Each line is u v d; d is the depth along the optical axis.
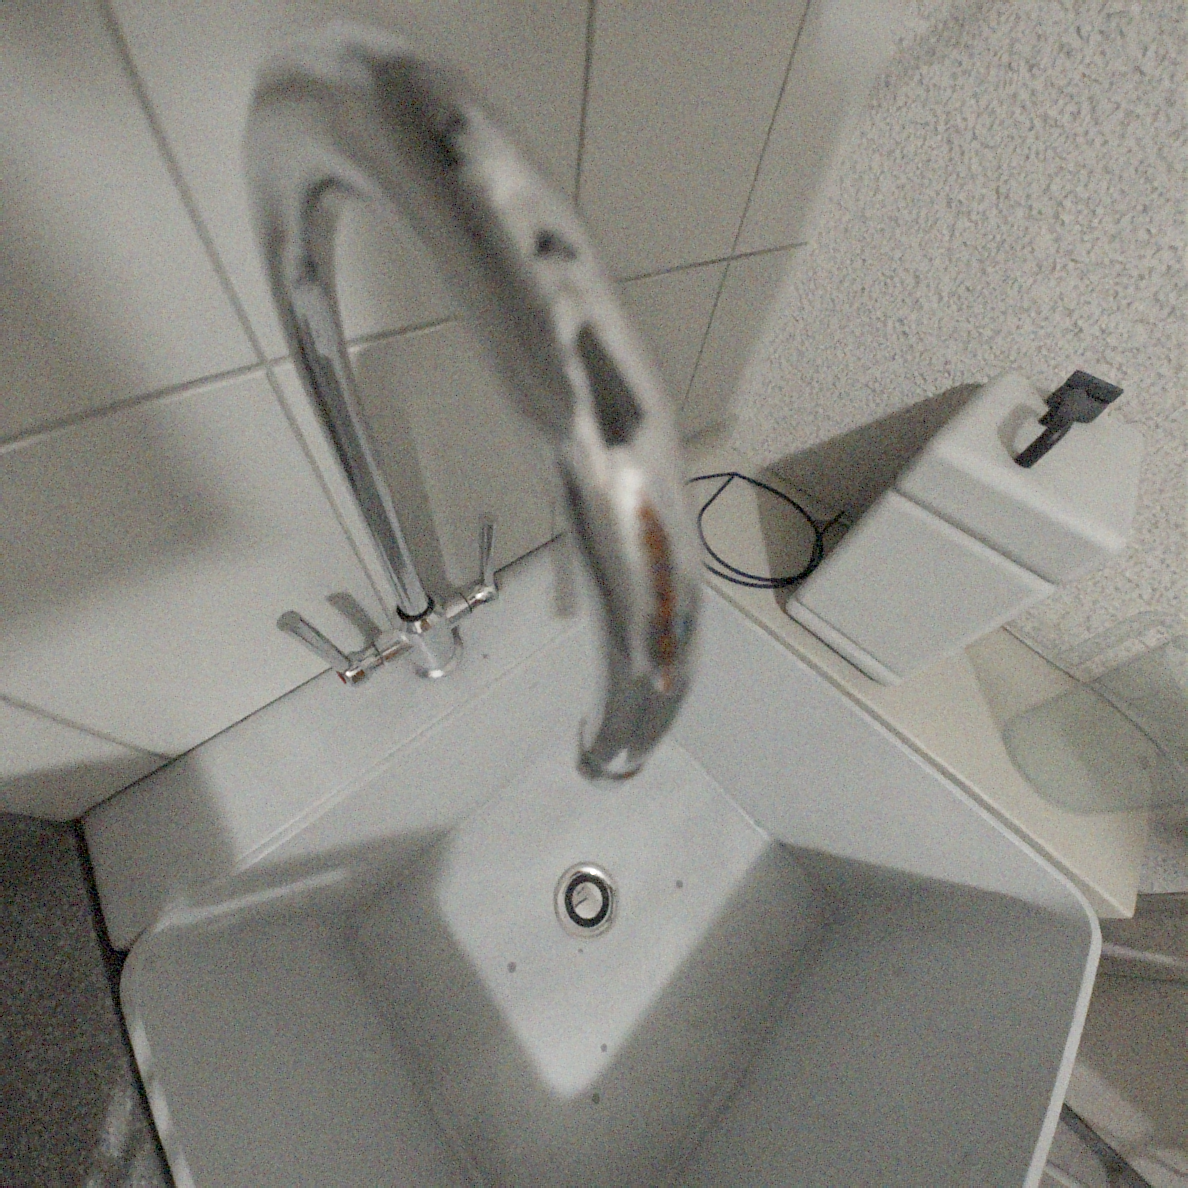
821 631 0.412
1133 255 0.285
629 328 0.055
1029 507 0.246
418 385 0.254
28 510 0.168
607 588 0.068
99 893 0.262
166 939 0.262
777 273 0.436
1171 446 0.316
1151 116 0.247
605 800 0.609
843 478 0.537
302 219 0.101
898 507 0.304
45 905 0.254
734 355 0.491
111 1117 0.202
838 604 0.382
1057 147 0.285
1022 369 0.364
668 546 0.063
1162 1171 0.650
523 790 0.608
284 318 0.141
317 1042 0.339
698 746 0.625
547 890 0.537
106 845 0.278
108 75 0.115
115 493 0.186
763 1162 0.339
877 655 0.377
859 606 0.367
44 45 0.104
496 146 0.050
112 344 0.155
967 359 0.390
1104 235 0.290
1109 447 0.286
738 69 0.251
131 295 0.150
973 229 0.342
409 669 0.373
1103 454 0.279
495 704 0.396
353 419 0.185
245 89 0.135
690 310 0.381
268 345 0.190
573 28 0.184
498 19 0.165
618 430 0.055
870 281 0.415
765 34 0.246
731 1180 0.345
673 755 0.656
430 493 0.318
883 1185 0.261
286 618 0.248
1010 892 0.347
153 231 0.143
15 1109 0.198
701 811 0.609
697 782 0.634
